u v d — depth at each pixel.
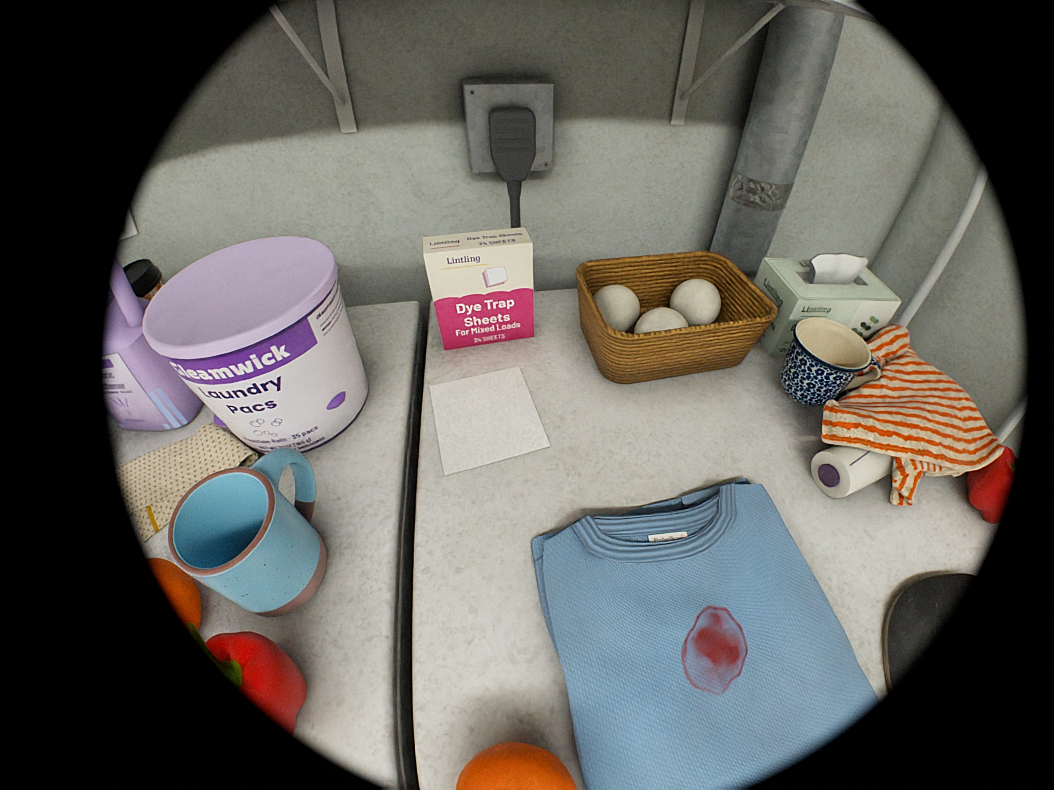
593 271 0.529
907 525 0.360
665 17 0.489
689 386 0.490
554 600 0.296
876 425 0.368
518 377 0.487
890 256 0.831
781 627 0.281
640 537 0.337
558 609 0.291
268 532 0.239
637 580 0.311
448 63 0.485
